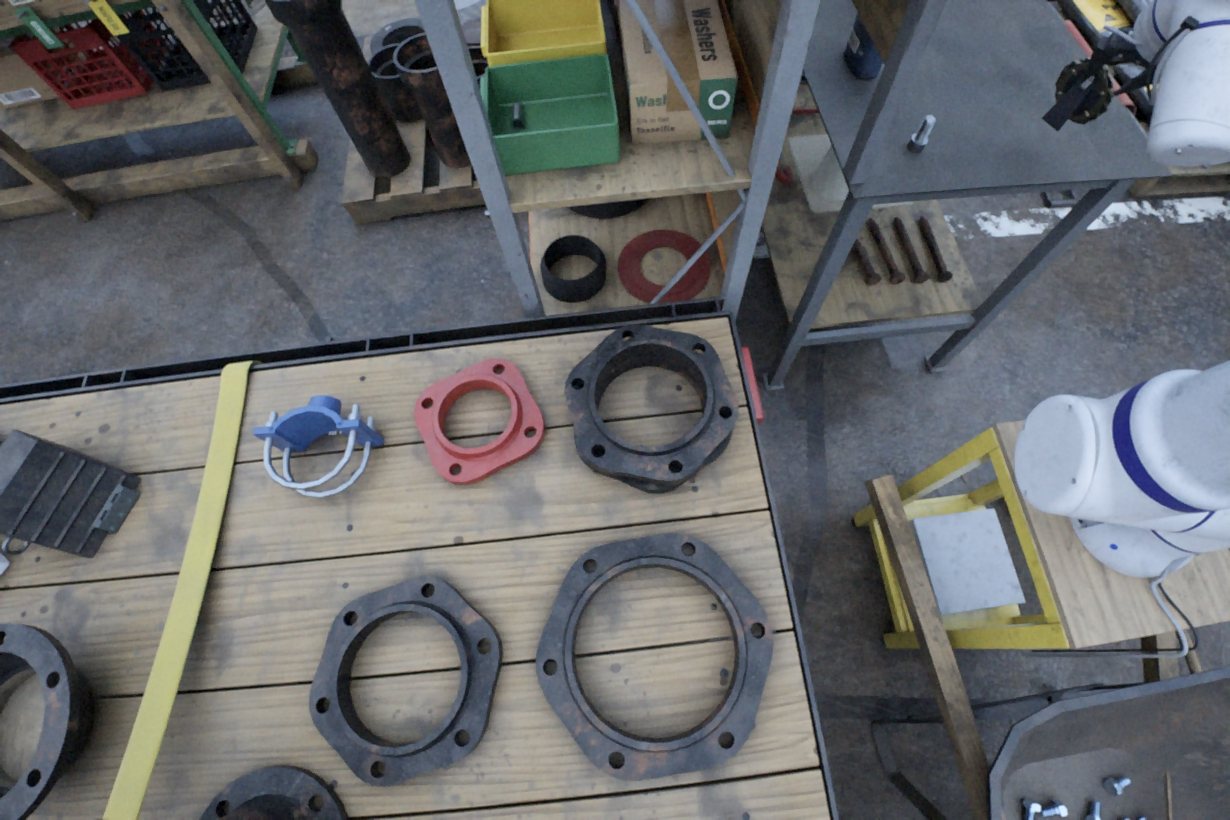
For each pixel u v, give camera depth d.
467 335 1.072
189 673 0.795
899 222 1.606
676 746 0.704
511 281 1.956
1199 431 0.500
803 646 0.787
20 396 0.997
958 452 1.034
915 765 1.337
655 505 0.876
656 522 0.877
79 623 0.827
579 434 0.858
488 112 0.830
